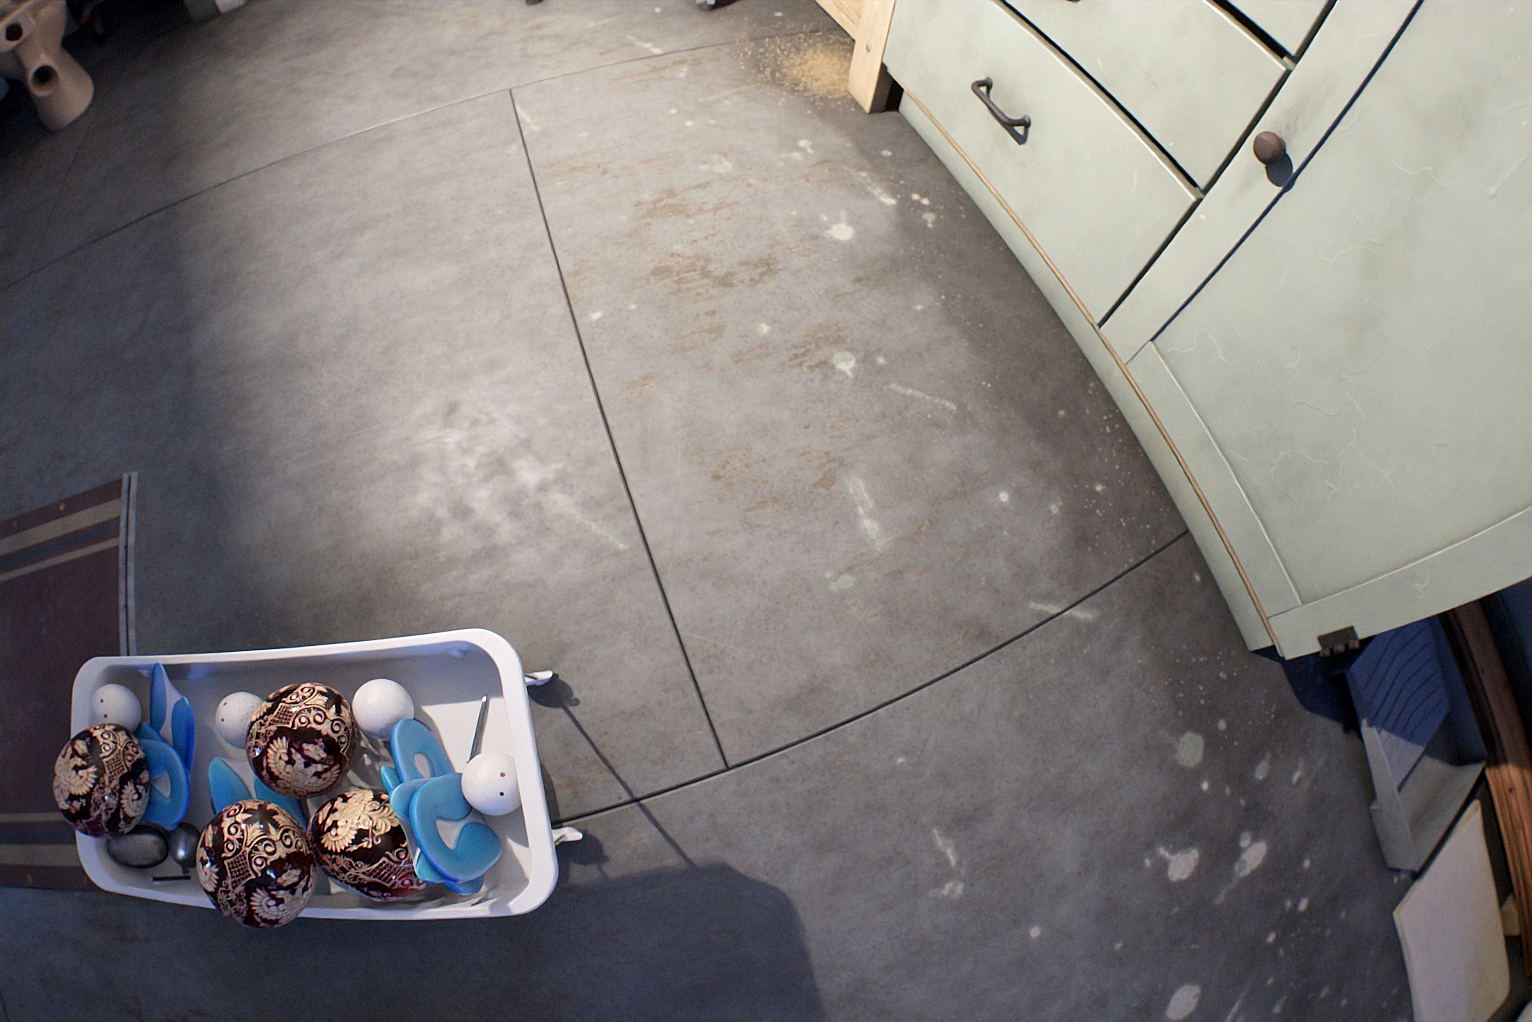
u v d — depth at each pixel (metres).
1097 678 0.655
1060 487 0.784
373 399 0.827
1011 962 0.486
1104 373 0.858
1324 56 0.360
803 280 0.944
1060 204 0.765
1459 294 0.303
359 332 0.882
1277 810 0.537
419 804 0.289
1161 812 0.561
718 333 0.893
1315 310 0.454
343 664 0.398
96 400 0.805
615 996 0.478
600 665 0.668
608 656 0.674
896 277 0.953
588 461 0.793
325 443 0.791
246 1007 0.408
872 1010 0.469
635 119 1.129
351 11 1.398
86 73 1.327
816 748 0.626
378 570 0.709
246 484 0.753
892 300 0.931
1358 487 0.434
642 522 0.755
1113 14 0.569
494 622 0.687
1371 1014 0.325
